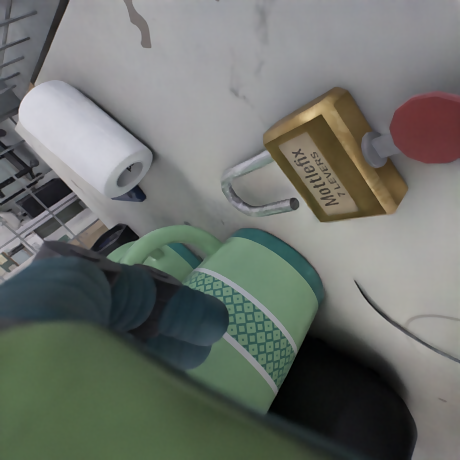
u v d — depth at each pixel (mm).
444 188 112
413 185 118
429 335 175
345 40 99
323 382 214
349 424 192
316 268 200
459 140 89
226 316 79
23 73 374
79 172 212
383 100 104
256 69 126
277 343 172
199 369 151
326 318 240
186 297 75
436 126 90
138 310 65
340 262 180
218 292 175
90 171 206
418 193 119
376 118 109
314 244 183
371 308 192
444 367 186
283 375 179
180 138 196
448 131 89
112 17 159
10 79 416
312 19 101
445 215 119
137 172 235
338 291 202
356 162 107
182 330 74
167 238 188
